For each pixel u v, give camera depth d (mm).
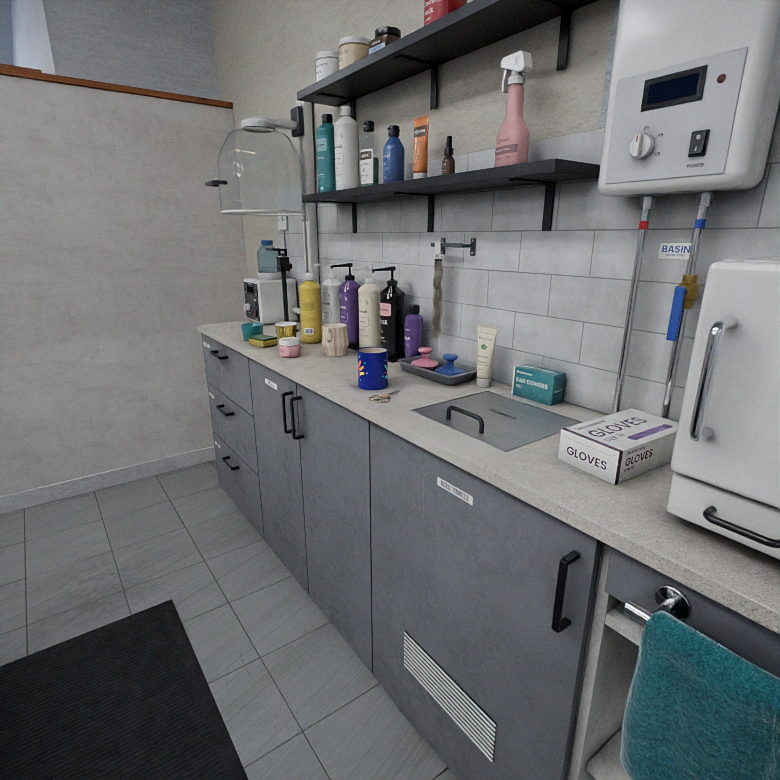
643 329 1011
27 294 2231
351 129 1581
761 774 516
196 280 2644
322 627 1686
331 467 1386
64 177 2205
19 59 4096
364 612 1380
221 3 2421
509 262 1259
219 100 2487
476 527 923
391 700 1420
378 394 1253
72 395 2435
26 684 1466
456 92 1311
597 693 805
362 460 1233
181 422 2785
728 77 735
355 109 1687
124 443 2633
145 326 2552
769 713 494
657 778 609
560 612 747
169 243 2522
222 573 1957
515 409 1144
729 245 862
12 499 2384
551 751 866
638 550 646
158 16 2427
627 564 676
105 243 2359
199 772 1224
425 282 1539
